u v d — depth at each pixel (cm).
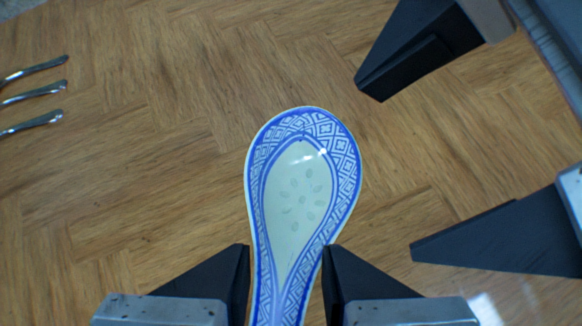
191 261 39.7
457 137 45.6
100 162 46.3
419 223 40.6
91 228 42.0
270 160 16.3
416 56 12.0
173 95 50.9
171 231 41.5
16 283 38.8
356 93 49.5
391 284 9.9
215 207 42.7
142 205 43.2
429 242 10.0
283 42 54.7
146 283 38.7
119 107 50.5
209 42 55.6
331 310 10.0
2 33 62.1
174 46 55.6
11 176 46.0
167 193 43.8
